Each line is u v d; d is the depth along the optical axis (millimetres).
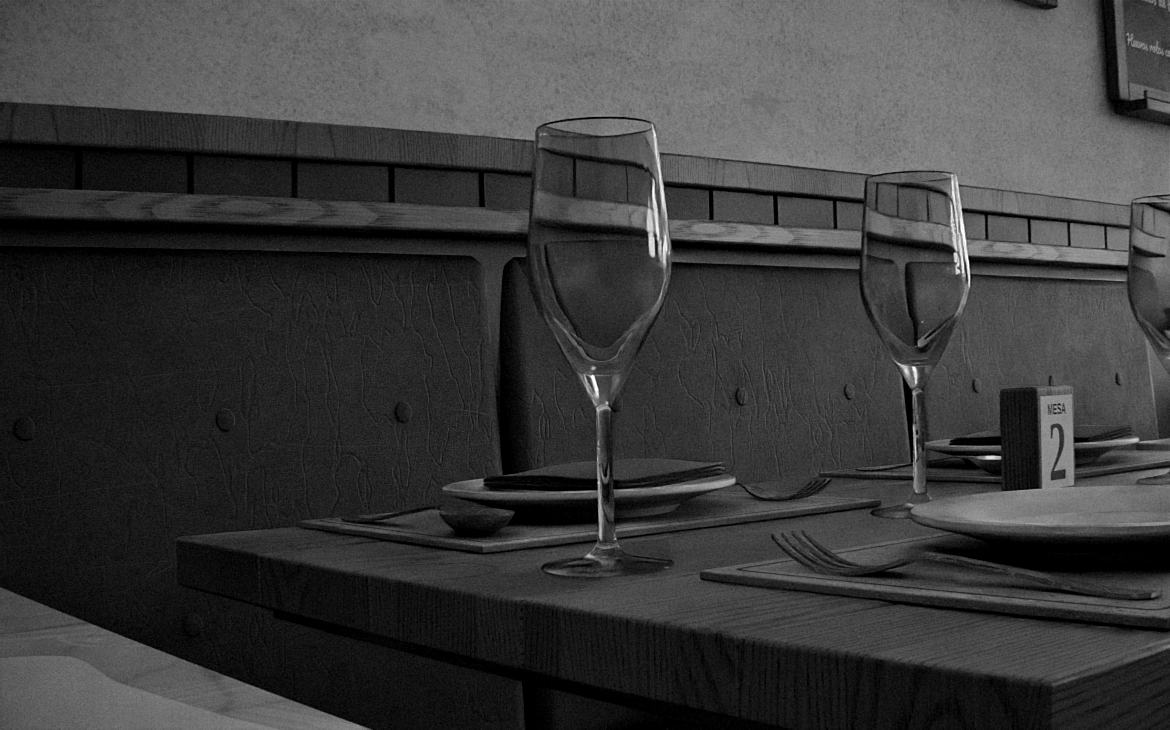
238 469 1366
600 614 598
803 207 1948
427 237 1537
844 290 1935
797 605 593
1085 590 549
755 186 1872
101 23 1356
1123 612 505
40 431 1249
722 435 1763
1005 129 2266
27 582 1223
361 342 1469
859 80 2045
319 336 1439
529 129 1679
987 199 2188
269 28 1471
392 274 1502
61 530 1249
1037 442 1013
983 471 1272
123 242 1324
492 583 698
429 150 1563
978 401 2090
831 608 581
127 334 1312
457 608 684
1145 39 2535
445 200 1592
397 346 1495
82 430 1274
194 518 1332
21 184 1294
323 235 1459
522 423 1584
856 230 1904
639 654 578
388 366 1485
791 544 678
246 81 1455
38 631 571
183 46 1411
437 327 1528
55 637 556
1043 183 2330
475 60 1633
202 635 1321
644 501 950
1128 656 456
